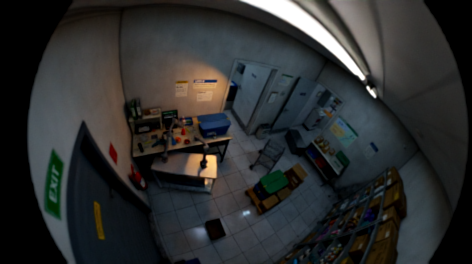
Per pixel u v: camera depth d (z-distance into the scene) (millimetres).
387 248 433
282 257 1864
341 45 398
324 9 216
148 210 1737
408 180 1211
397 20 65
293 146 4117
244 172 3173
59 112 181
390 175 1568
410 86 233
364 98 2572
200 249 1706
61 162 182
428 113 195
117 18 605
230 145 3614
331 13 226
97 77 595
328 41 340
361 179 2853
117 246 485
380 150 2361
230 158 3326
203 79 2108
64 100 215
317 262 1073
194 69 1886
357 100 2753
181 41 1442
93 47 398
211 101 2550
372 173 2565
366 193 2130
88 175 498
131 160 1575
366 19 151
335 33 323
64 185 169
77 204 263
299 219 2664
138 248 819
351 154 3111
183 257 1488
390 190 1212
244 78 3689
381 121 2272
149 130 1963
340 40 361
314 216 2802
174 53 1521
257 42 2016
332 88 3301
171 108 2175
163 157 1805
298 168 2778
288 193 2691
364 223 1186
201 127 2154
